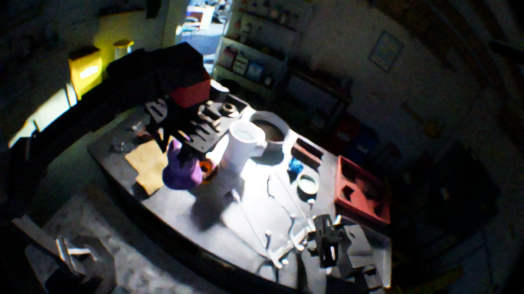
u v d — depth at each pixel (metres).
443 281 0.575
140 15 2.002
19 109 0.561
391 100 2.048
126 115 1.756
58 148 0.114
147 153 0.577
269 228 0.544
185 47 0.198
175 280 0.387
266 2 1.698
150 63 0.170
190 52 0.194
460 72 1.292
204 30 5.397
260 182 0.668
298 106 2.315
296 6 1.890
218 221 0.507
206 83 0.229
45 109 0.908
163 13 2.405
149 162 0.556
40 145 0.097
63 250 0.183
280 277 0.431
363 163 2.710
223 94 0.325
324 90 1.930
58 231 0.284
